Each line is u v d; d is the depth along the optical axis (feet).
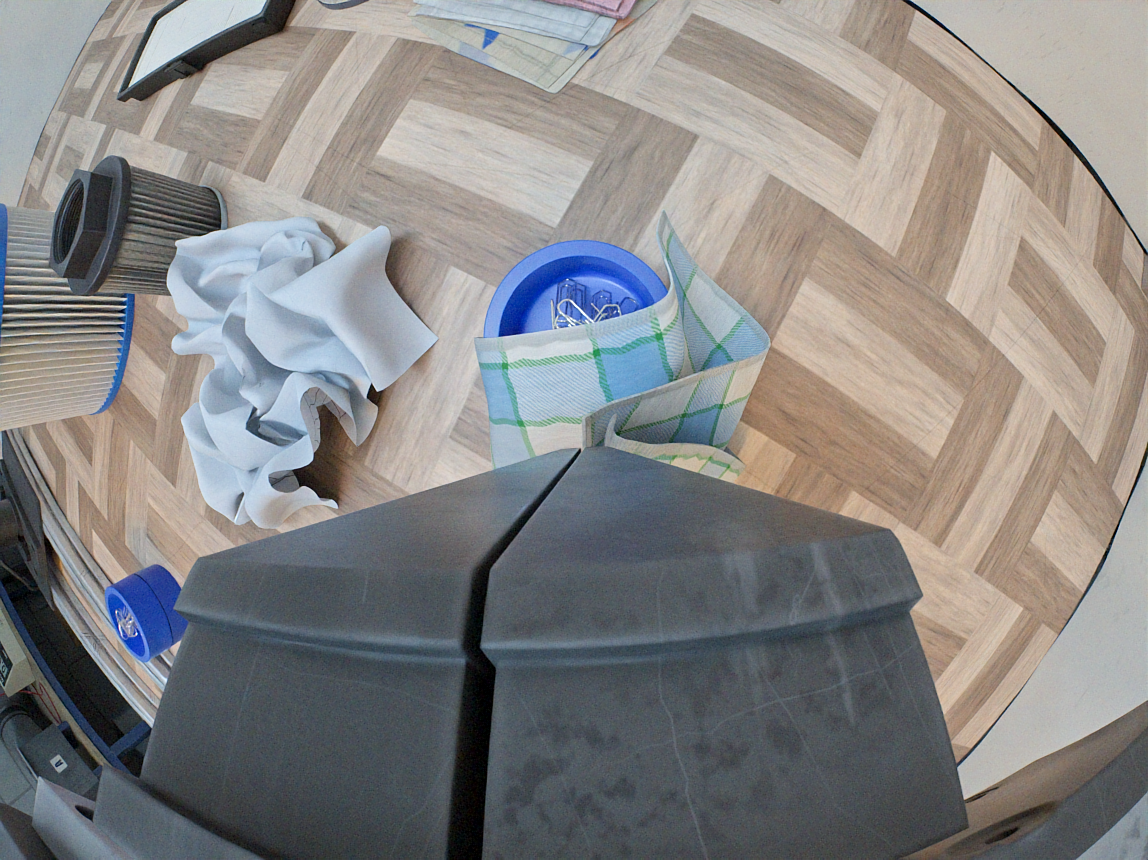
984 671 0.733
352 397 0.771
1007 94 0.532
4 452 0.914
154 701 1.046
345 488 0.808
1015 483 0.669
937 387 0.668
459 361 0.749
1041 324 0.615
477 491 0.186
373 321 0.652
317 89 0.693
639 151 0.666
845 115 0.611
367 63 0.676
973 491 0.684
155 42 0.627
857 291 0.662
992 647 0.722
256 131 0.718
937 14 0.510
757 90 0.624
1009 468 0.667
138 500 0.908
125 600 0.742
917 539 0.711
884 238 0.641
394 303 0.705
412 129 0.693
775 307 0.683
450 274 0.728
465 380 0.752
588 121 0.665
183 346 0.675
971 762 0.747
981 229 0.608
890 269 0.648
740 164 0.652
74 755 1.712
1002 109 0.544
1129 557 0.568
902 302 0.654
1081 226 0.555
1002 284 0.618
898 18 0.544
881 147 0.612
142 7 0.667
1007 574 0.696
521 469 0.254
